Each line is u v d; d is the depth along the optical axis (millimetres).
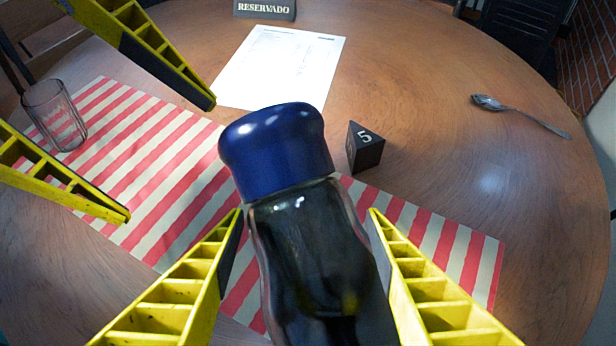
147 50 147
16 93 1725
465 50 749
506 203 469
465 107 608
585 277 396
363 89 623
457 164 514
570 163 531
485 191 482
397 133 550
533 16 1628
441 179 492
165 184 457
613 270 918
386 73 662
